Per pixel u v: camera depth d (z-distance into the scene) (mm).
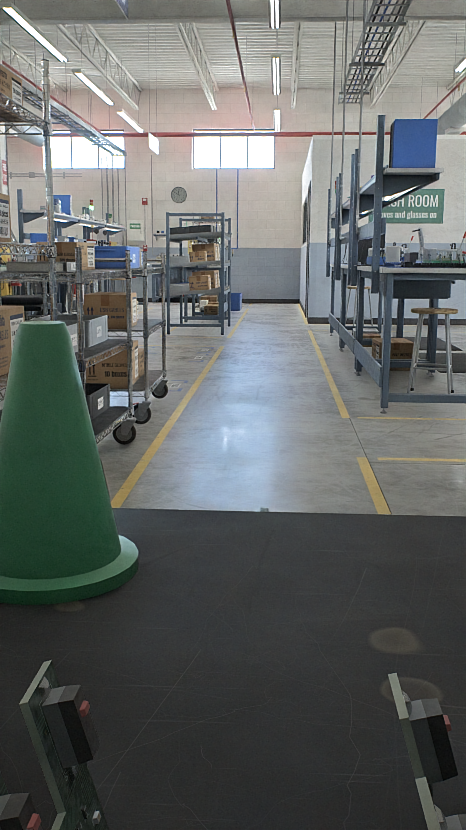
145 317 4606
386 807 242
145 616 370
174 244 17919
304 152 17394
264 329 11248
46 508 390
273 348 8836
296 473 3662
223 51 14217
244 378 6586
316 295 12219
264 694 304
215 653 335
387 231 11984
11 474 392
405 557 445
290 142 17373
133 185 17736
